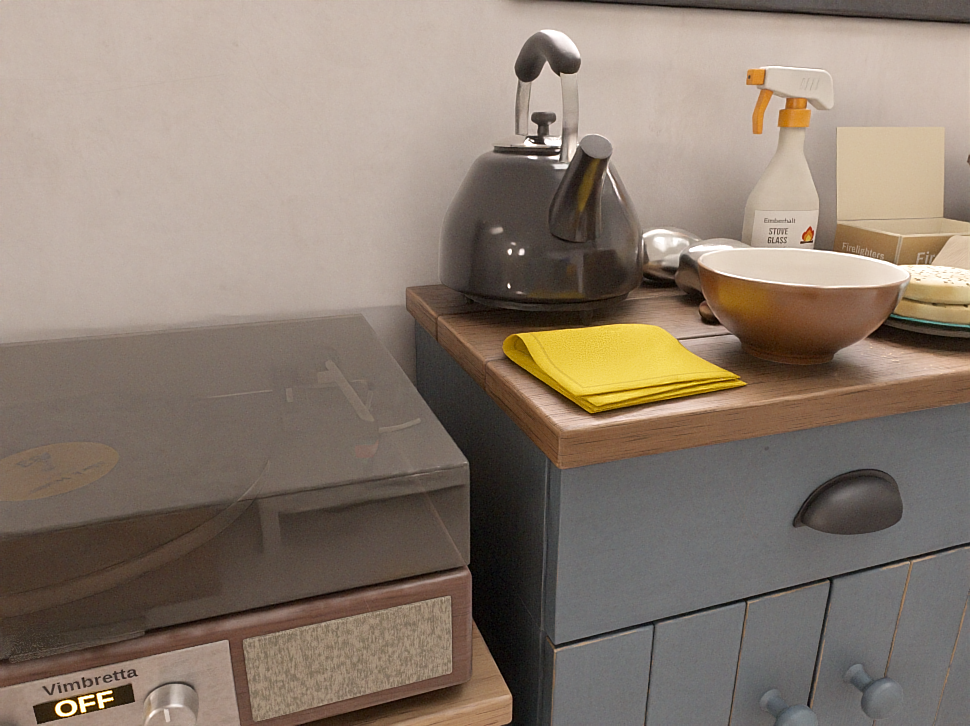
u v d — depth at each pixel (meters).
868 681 0.623
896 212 0.889
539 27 0.763
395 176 0.762
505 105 0.777
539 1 0.758
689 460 0.499
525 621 0.559
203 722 0.408
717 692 0.587
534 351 0.520
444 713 0.460
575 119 0.607
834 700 0.644
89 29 0.635
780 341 0.525
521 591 0.560
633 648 0.539
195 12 0.657
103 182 0.676
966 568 0.647
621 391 0.472
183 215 0.707
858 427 0.544
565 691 0.529
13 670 0.364
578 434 0.437
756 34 0.848
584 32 0.781
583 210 0.592
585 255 0.617
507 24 0.751
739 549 0.543
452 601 0.440
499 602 0.617
